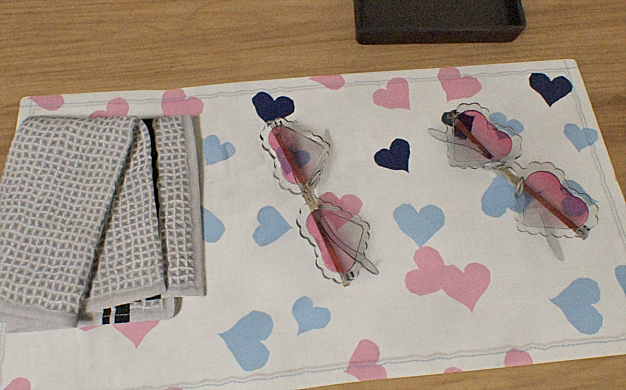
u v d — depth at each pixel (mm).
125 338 350
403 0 461
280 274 367
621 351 347
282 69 437
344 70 437
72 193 367
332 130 413
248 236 378
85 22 457
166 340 350
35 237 354
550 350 347
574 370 343
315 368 343
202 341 349
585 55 443
